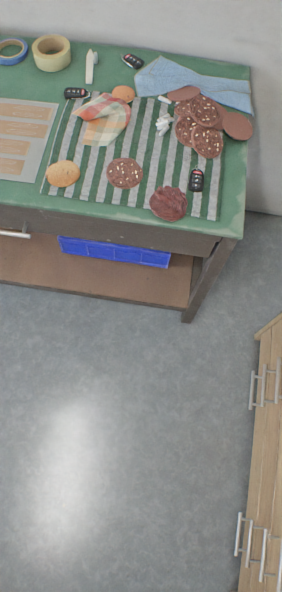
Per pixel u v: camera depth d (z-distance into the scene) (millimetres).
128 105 1076
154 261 1532
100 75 1118
